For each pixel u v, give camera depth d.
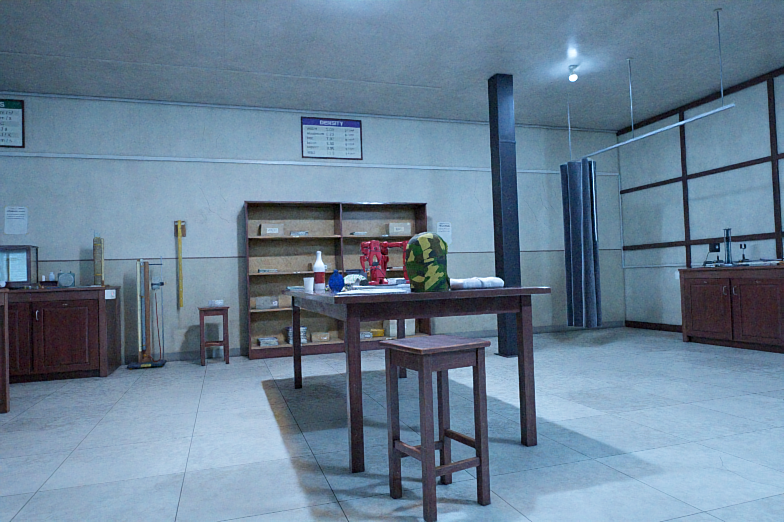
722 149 6.408
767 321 5.186
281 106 6.429
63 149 5.775
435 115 7.006
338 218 6.407
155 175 6.055
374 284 2.900
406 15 4.294
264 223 6.402
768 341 5.182
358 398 2.388
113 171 5.922
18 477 2.453
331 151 6.696
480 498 1.998
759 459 2.359
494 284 2.707
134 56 4.877
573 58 5.277
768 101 5.826
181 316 6.089
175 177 6.121
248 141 6.390
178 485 2.295
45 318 4.976
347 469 2.422
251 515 1.976
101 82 5.468
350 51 4.940
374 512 1.967
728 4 4.281
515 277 5.587
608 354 5.455
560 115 7.194
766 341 5.202
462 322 7.183
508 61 5.299
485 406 2.007
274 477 2.353
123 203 5.942
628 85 6.105
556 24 4.537
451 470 1.928
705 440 2.646
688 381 4.028
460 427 3.028
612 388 3.885
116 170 5.932
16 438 3.102
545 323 7.586
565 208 6.179
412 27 4.505
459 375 4.600
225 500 2.120
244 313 6.306
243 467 2.493
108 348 5.235
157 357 5.991
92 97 5.855
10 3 3.892
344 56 5.046
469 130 7.317
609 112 7.130
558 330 7.643
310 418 3.339
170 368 5.528
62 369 5.006
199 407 3.737
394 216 6.919
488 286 2.703
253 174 6.395
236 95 5.995
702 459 2.386
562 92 6.271
